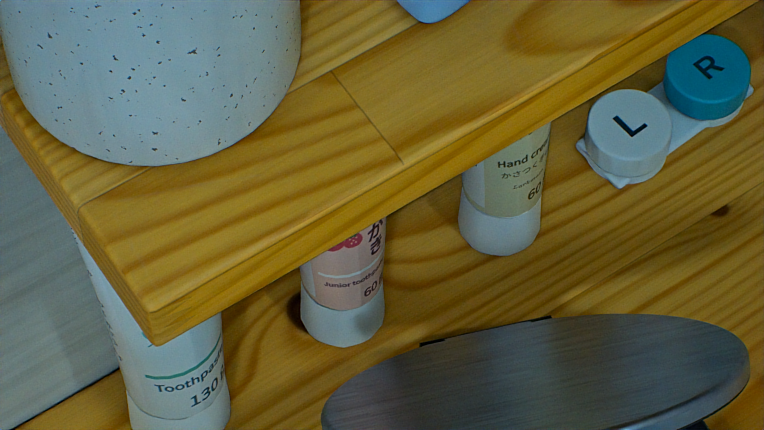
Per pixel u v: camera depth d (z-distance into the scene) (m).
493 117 0.495
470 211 0.741
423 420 0.613
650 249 0.757
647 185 0.772
